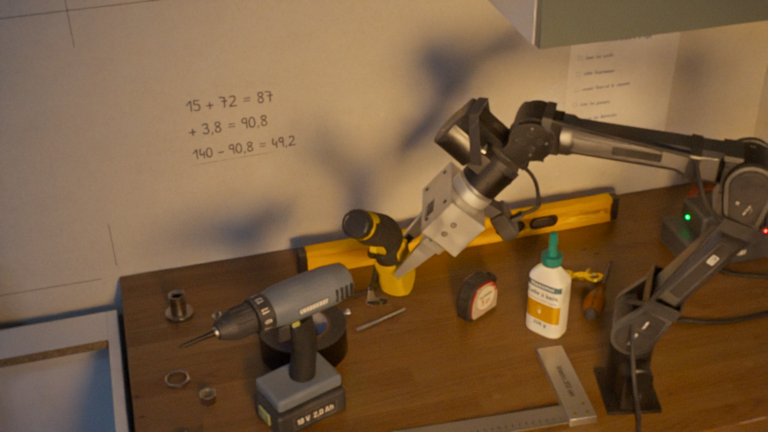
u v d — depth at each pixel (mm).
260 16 1616
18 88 1576
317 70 1691
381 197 1856
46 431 1881
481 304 1663
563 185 1948
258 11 1611
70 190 1690
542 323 1626
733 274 1759
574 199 1885
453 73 1759
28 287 1767
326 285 1390
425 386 1547
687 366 1571
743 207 1283
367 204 1857
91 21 1551
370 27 1674
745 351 1596
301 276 1394
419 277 1778
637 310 1417
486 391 1535
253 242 1837
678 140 1301
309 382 1458
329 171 1799
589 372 1565
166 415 1506
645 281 1466
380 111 1762
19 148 1628
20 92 1580
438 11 1690
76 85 1598
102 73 1598
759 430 1487
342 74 1706
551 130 1314
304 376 1453
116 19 1559
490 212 1416
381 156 1810
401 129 1792
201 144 1708
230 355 1616
